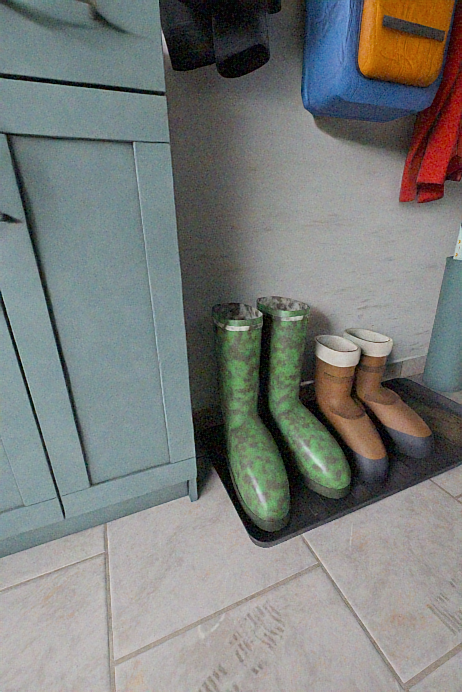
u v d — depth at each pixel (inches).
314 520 24.39
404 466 29.41
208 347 32.32
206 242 28.74
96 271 17.59
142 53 15.02
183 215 27.22
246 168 27.94
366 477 27.42
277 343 27.78
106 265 17.69
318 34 23.16
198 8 20.30
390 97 24.41
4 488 19.61
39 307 16.86
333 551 22.26
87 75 14.53
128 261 18.05
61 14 13.56
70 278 17.22
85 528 24.21
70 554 22.53
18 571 21.51
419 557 21.72
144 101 15.67
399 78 23.31
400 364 44.30
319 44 23.22
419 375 46.40
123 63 14.88
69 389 19.15
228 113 25.96
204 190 27.21
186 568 21.42
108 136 15.57
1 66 13.38
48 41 13.68
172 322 19.95
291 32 25.78
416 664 16.55
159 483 23.67
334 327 37.90
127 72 15.04
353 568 21.15
